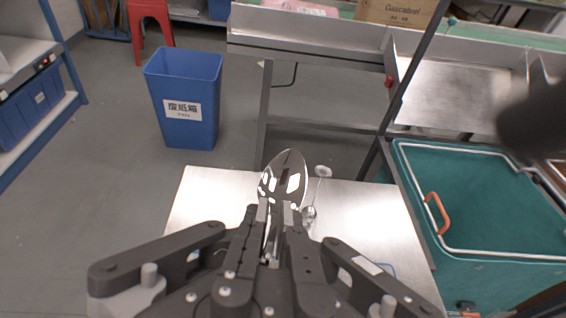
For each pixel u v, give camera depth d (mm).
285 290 102
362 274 118
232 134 1873
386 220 601
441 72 1146
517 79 1143
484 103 1135
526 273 806
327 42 1118
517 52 1149
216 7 2610
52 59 1500
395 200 645
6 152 1384
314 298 88
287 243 131
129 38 2530
